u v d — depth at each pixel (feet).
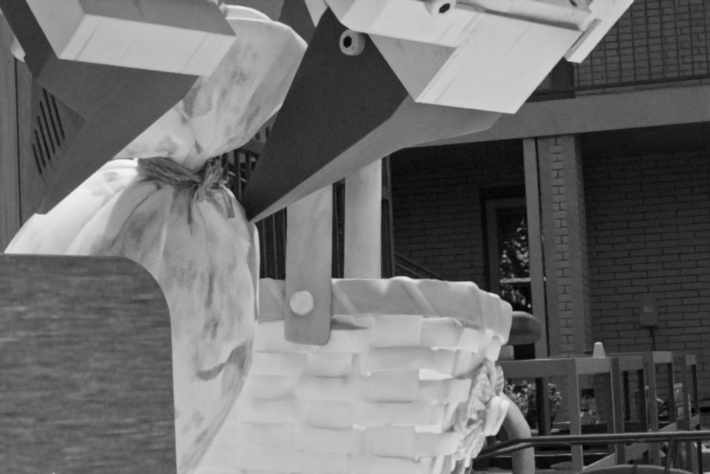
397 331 2.159
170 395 0.906
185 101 1.214
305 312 2.147
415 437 2.173
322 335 2.146
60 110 1.089
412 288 2.144
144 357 0.894
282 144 1.299
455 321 2.692
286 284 2.162
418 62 1.198
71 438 0.851
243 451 2.202
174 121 1.201
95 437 0.863
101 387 0.869
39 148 1.140
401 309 2.142
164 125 1.195
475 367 2.277
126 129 1.087
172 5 1.012
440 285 2.155
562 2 1.214
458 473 2.369
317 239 2.157
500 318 2.314
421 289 2.148
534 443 8.565
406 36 1.056
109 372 0.874
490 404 2.294
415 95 1.200
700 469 29.993
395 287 2.149
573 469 15.845
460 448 2.264
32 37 0.983
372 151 1.268
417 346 2.161
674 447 25.925
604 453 18.555
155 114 1.080
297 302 2.147
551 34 1.222
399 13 1.032
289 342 2.177
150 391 0.895
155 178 1.259
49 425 0.840
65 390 0.850
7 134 11.930
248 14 1.282
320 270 2.154
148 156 1.223
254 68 1.253
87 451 0.858
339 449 2.168
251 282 1.330
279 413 2.184
